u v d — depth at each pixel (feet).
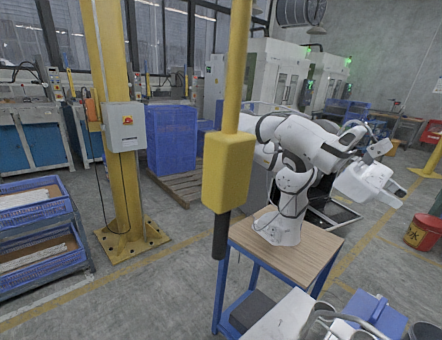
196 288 5.635
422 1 17.922
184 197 8.907
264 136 2.492
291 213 2.961
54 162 10.572
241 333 4.223
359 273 6.449
